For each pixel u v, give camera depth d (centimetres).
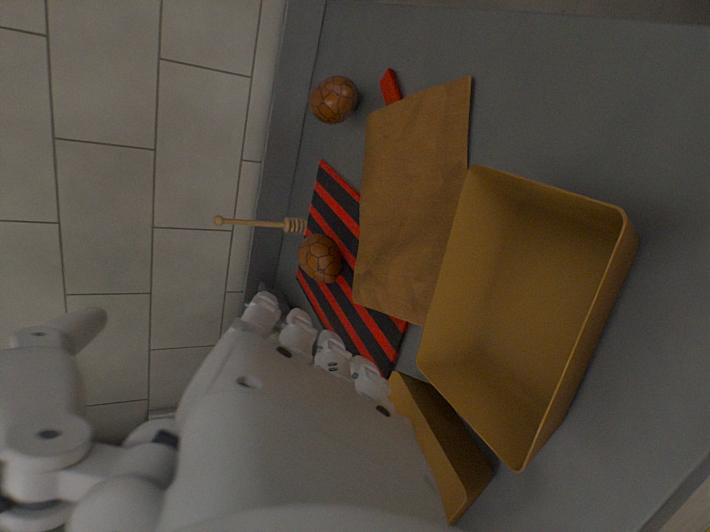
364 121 40.0
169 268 57.7
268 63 50.0
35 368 10.2
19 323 53.2
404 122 31.8
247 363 11.3
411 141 30.9
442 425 25.7
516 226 23.6
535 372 22.5
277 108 52.1
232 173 54.8
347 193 42.1
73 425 8.8
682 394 16.4
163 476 8.4
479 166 21.5
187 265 58.6
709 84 15.7
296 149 55.6
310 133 52.3
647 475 17.5
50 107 43.6
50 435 8.4
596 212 17.8
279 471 8.0
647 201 17.7
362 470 9.8
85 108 44.9
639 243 17.6
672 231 16.8
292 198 58.0
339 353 19.5
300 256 41.4
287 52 49.3
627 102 18.4
